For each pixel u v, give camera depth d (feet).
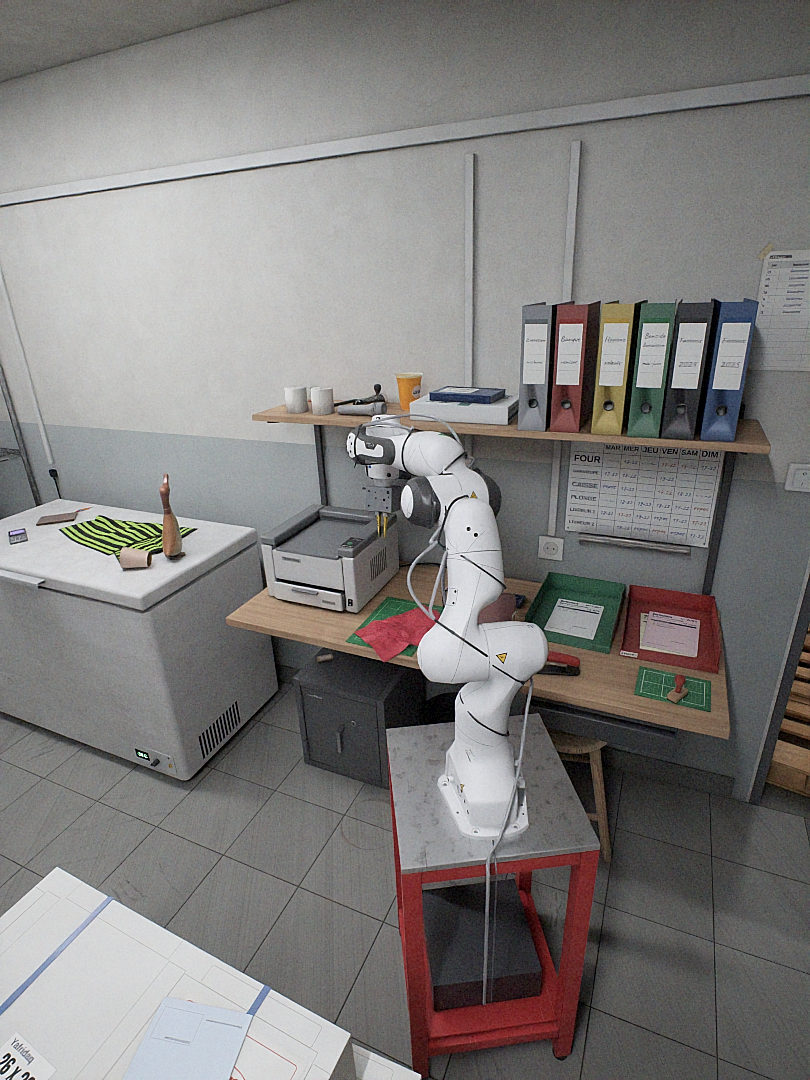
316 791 7.342
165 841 6.731
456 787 4.039
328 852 6.533
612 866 6.246
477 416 5.550
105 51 6.586
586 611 6.252
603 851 6.267
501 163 5.467
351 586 6.269
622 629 5.937
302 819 6.956
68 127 7.192
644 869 6.198
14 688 8.242
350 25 5.531
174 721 6.998
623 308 4.613
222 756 7.951
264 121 6.202
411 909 3.752
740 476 5.650
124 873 6.367
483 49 5.182
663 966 5.302
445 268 6.029
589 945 5.503
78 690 7.544
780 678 6.220
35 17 5.691
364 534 6.461
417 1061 4.451
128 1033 2.836
